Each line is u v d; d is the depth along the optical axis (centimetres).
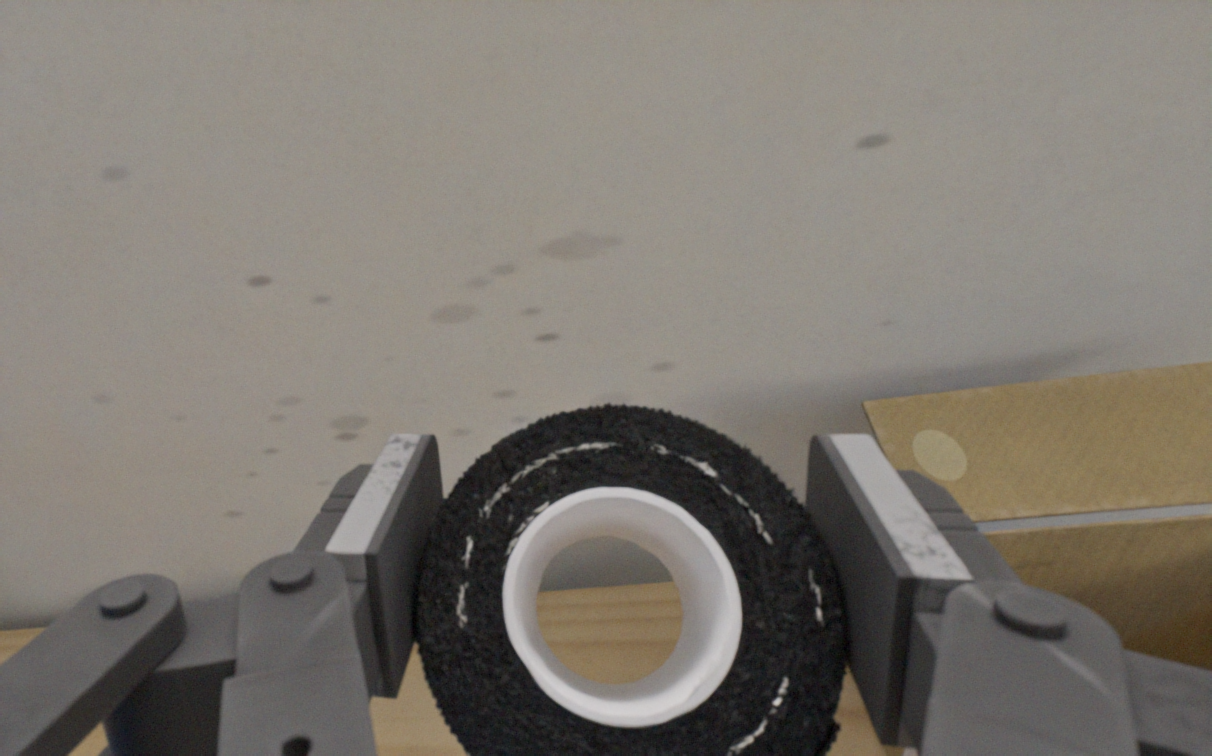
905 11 29.7
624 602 48.8
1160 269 36.0
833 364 40.4
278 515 50.5
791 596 9.9
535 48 31.3
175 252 38.3
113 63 32.5
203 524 51.5
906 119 32.2
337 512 11.4
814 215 35.2
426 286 38.7
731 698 9.7
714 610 11.1
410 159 34.6
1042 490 32.8
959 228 35.2
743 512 10.4
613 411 11.1
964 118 32.1
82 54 32.4
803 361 40.4
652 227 36.0
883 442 35.4
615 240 36.5
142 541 53.1
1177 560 33.2
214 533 52.1
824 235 35.8
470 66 31.8
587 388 42.3
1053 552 33.2
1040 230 35.0
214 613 9.4
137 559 54.4
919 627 8.0
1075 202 34.1
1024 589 7.5
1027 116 31.9
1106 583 34.3
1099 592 34.8
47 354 42.9
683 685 10.8
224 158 35.0
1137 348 38.7
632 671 45.3
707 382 41.6
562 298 38.7
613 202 35.3
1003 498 32.9
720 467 10.6
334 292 39.3
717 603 10.8
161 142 34.7
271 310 40.2
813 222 35.4
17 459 48.5
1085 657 6.7
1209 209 34.1
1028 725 6.1
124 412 45.4
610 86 32.0
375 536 9.9
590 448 11.0
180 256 38.4
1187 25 29.6
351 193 35.8
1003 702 6.3
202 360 42.6
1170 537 32.3
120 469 48.6
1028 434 34.3
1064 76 30.9
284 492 49.1
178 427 45.9
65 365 43.4
